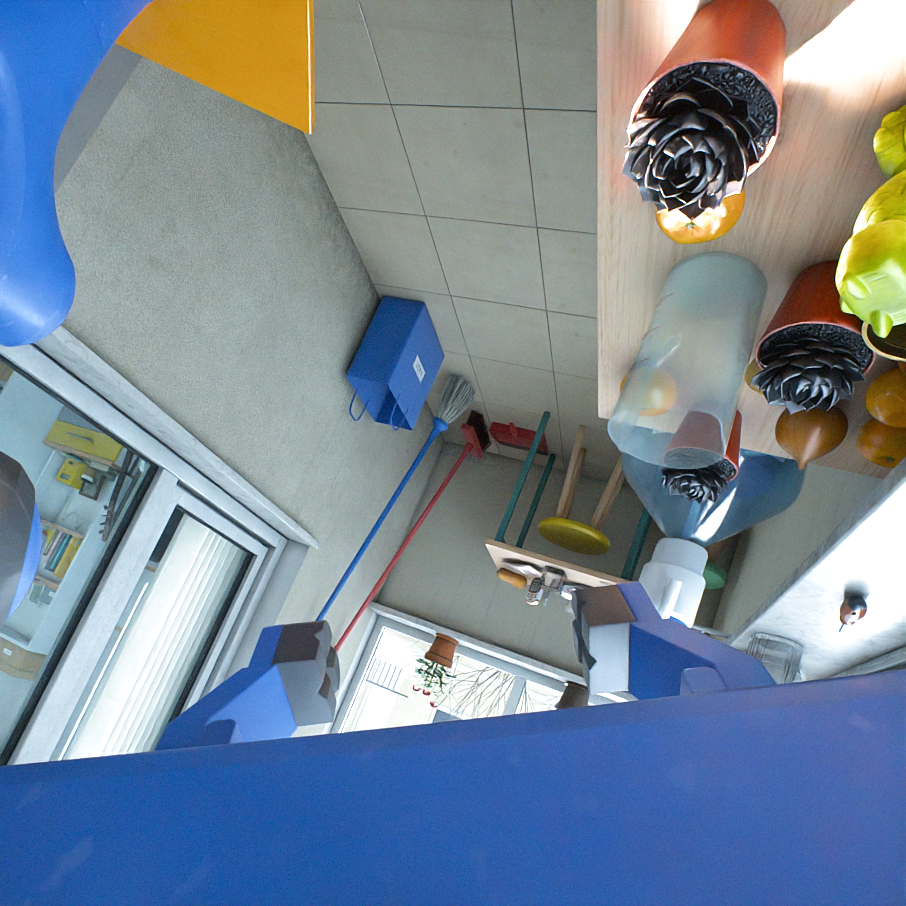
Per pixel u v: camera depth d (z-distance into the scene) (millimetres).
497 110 1392
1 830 89
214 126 1411
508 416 2731
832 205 476
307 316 1923
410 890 72
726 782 78
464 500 3116
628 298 655
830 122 423
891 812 71
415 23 1279
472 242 1816
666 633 118
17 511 269
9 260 458
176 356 1514
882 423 613
